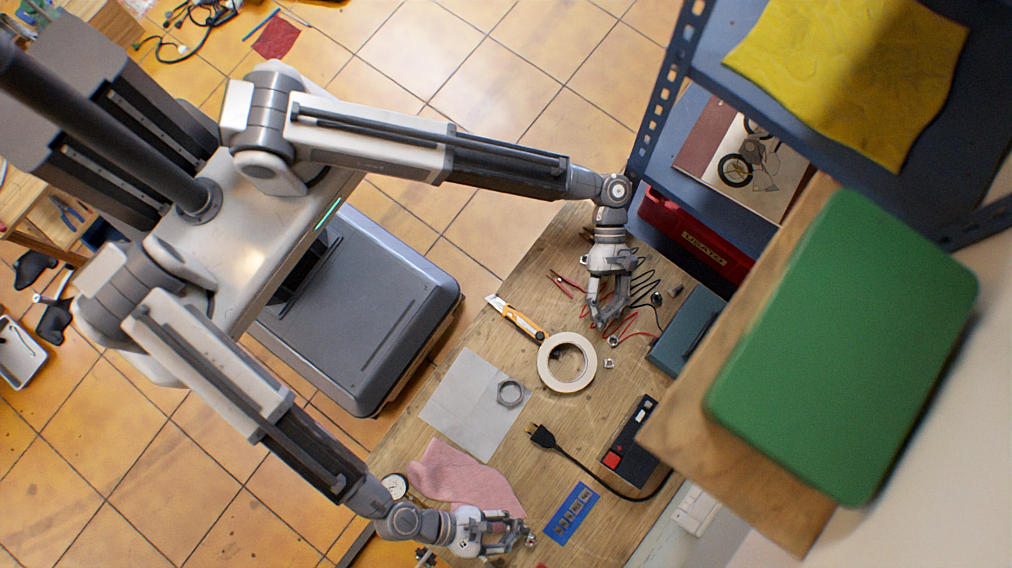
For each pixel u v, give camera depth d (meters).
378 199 2.159
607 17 2.289
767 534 0.629
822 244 0.603
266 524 1.952
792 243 0.689
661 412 0.655
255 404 0.975
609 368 1.291
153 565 1.927
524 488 1.247
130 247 0.933
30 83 0.685
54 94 0.720
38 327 2.076
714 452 0.646
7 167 1.692
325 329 1.808
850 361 0.580
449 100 2.229
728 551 0.817
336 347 1.798
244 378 0.972
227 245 1.112
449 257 2.116
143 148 0.906
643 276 1.328
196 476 1.983
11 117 0.864
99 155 0.935
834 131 0.793
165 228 1.120
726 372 0.580
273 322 1.814
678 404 0.656
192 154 1.122
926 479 0.525
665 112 0.952
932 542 0.463
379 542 1.939
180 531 1.948
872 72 0.813
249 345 2.066
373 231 1.896
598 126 2.202
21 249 2.145
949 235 0.742
